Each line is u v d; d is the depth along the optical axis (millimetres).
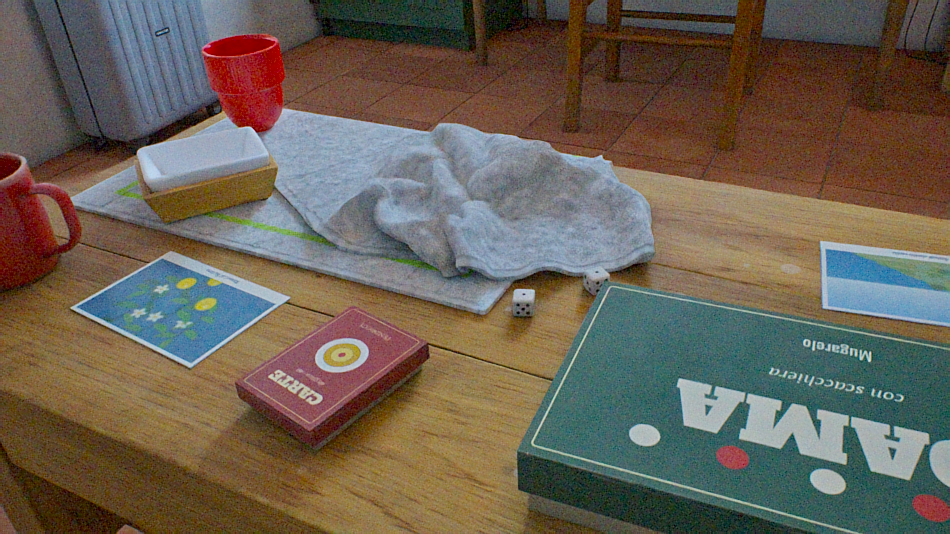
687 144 1924
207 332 587
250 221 726
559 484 405
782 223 681
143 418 512
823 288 594
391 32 2778
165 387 538
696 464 390
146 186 716
